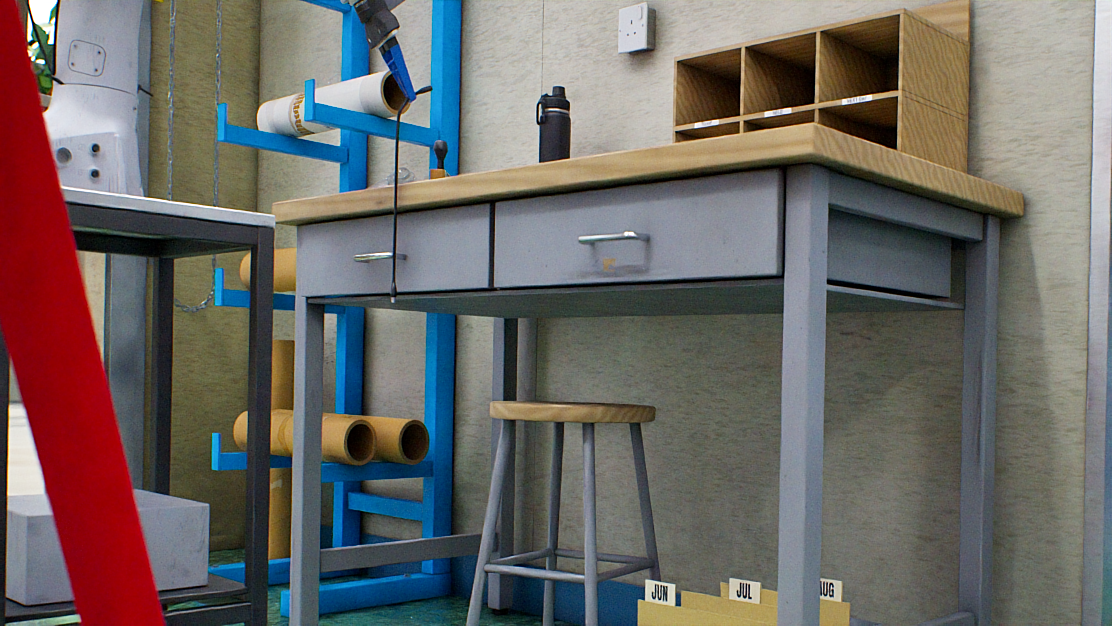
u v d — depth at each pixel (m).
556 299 2.057
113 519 0.707
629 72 2.660
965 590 2.002
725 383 2.465
